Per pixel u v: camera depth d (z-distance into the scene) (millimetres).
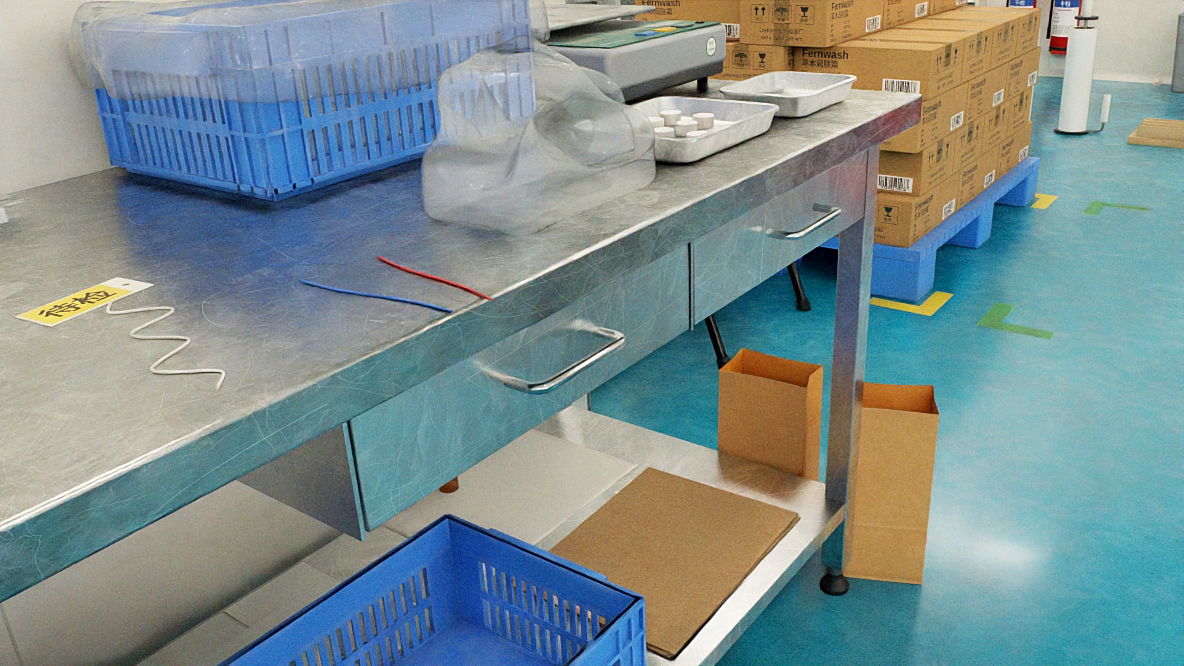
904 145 2625
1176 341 2441
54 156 1124
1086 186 3716
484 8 1147
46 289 780
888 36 2819
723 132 1062
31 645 1221
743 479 1631
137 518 526
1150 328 2519
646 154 1054
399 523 1564
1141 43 5542
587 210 902
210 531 1403
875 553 1637
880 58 2637
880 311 2710
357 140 1040
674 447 1738
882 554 1634
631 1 5402
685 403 2275
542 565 1181
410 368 668
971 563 1684
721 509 1543
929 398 1612
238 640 1316
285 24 936
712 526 1502
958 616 1563
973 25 2968
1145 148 4201
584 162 1069
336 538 1535
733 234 1073
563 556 1452
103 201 1027
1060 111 4505
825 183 1237
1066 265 2962
